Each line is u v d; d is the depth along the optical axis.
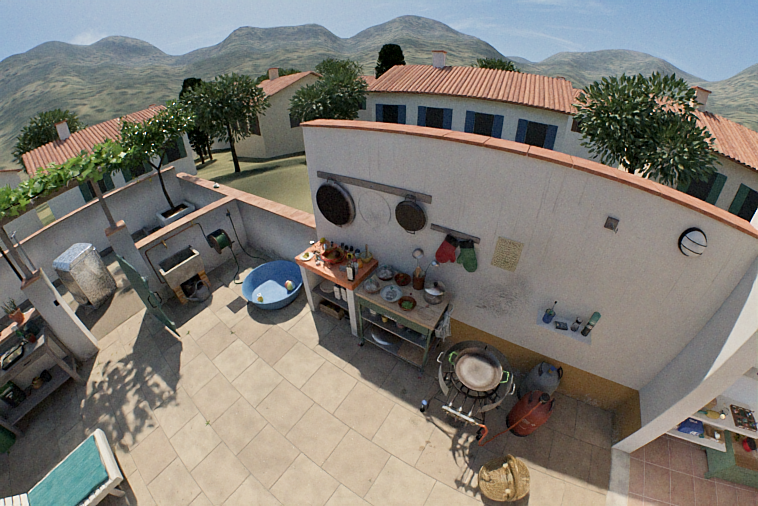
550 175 1.494
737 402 1.029
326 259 2.703
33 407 1.565
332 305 3.437
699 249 0.993
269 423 2.145
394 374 2.624
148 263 3.039
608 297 1.594
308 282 3.047
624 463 1.533
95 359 2.383
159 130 3.901
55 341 1.918
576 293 1.745
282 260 3.865
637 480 1.366
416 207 2.139
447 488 1.690
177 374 2.449
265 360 2.724
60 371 1.879
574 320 1.850
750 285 0.790
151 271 3.105
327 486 1.719
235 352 2.781
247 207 3.963
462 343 2.082
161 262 3.185
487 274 2.149
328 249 2.881
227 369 2.586
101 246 4.288
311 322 3.203
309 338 3.001
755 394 0.902
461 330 2.651
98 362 2.346
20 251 2.661
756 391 0.894
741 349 0.758
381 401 2.377
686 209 1.027
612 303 1.591
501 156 1.624
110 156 2.059
